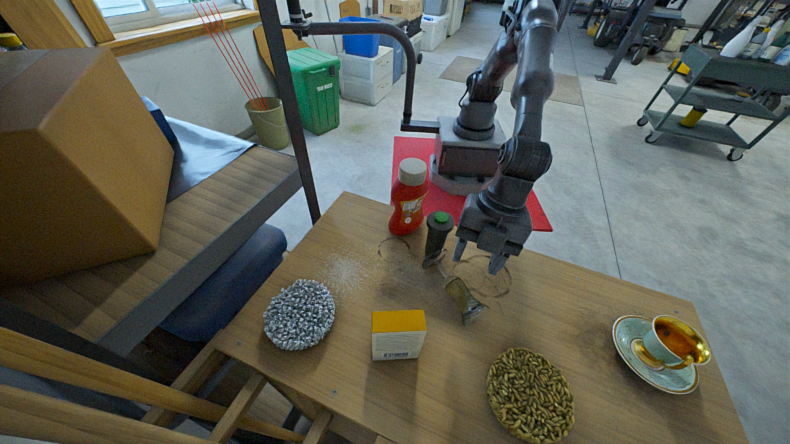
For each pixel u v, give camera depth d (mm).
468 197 407
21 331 267
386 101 3164
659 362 422
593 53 5213
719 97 2615
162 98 1741
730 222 2021
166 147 573
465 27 6181
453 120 905
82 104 355
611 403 415
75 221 350
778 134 3140
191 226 470
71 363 262
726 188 2325
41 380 486
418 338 380
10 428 175
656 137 2735
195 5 1885
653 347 427
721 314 1486
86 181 326
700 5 7514
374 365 434
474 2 8894
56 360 250
